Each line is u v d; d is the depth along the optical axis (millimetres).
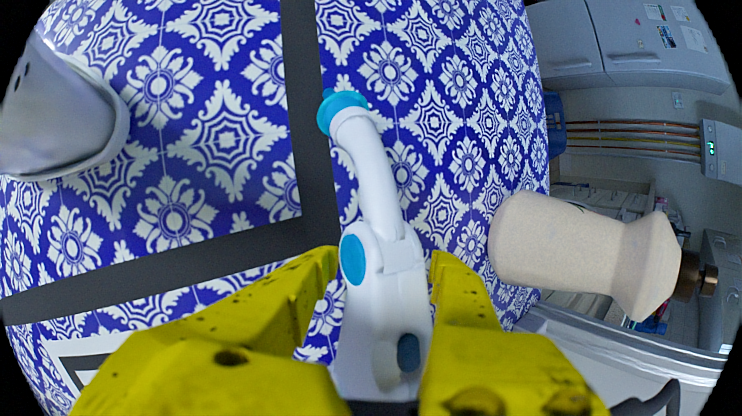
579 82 1421
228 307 51
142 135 77
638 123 1270
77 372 58
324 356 131
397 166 139
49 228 55
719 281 398
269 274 68
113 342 74
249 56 95
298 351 123
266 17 94
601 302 416
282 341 54
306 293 68
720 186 669
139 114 75
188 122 87
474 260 183
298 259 78
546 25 1258
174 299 91
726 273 382
